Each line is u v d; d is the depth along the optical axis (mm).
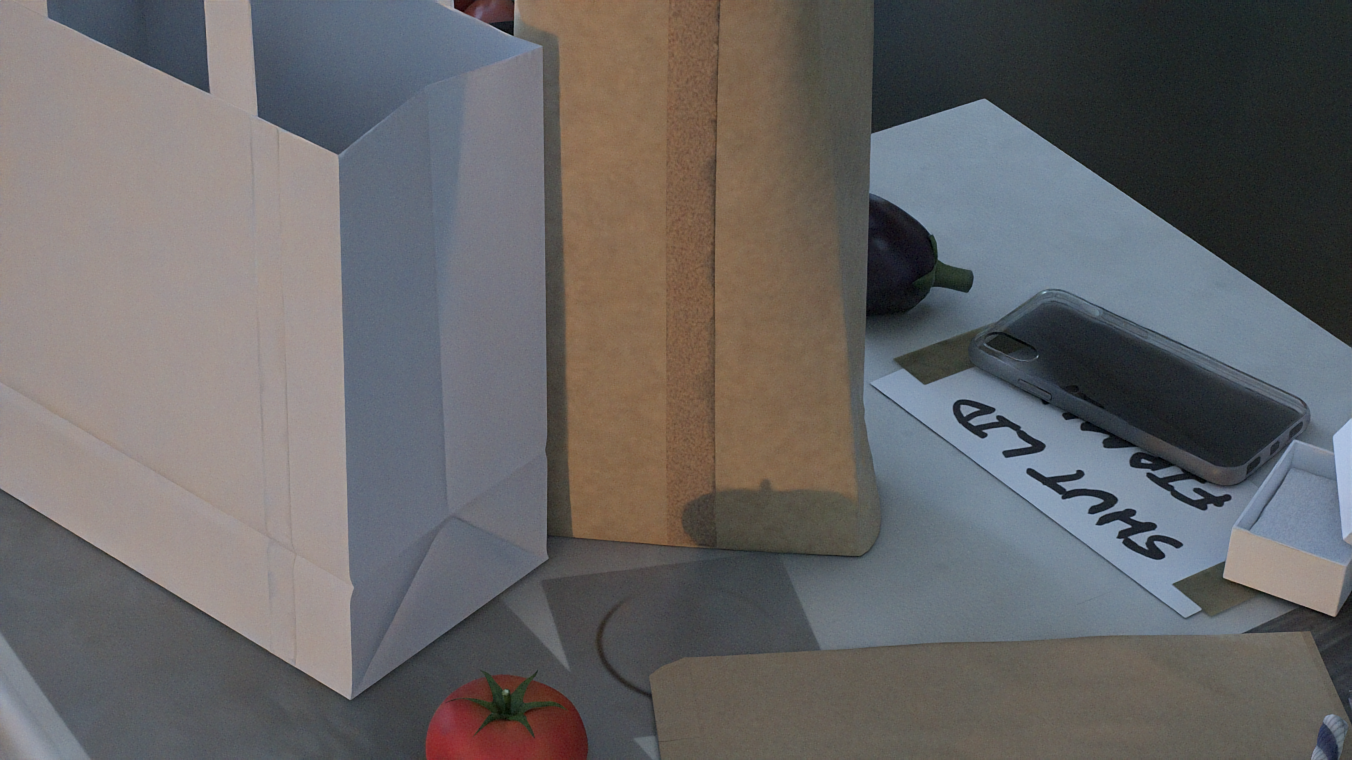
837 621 1140
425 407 1058
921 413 1259
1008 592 1159
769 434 1130
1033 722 1089
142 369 1085
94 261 1075
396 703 1090
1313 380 1292
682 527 1164
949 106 1872
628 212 1068
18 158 1079
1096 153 1880
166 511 1116
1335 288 1918
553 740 1013
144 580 1146
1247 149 1865
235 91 977
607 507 1161
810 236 1084
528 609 1139
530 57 1022
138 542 1140
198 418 1074
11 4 1040
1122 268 1365
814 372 1119
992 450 1238
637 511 1161
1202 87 1843
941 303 1334
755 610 1144
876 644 1129
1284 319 1333
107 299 1080
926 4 1831
